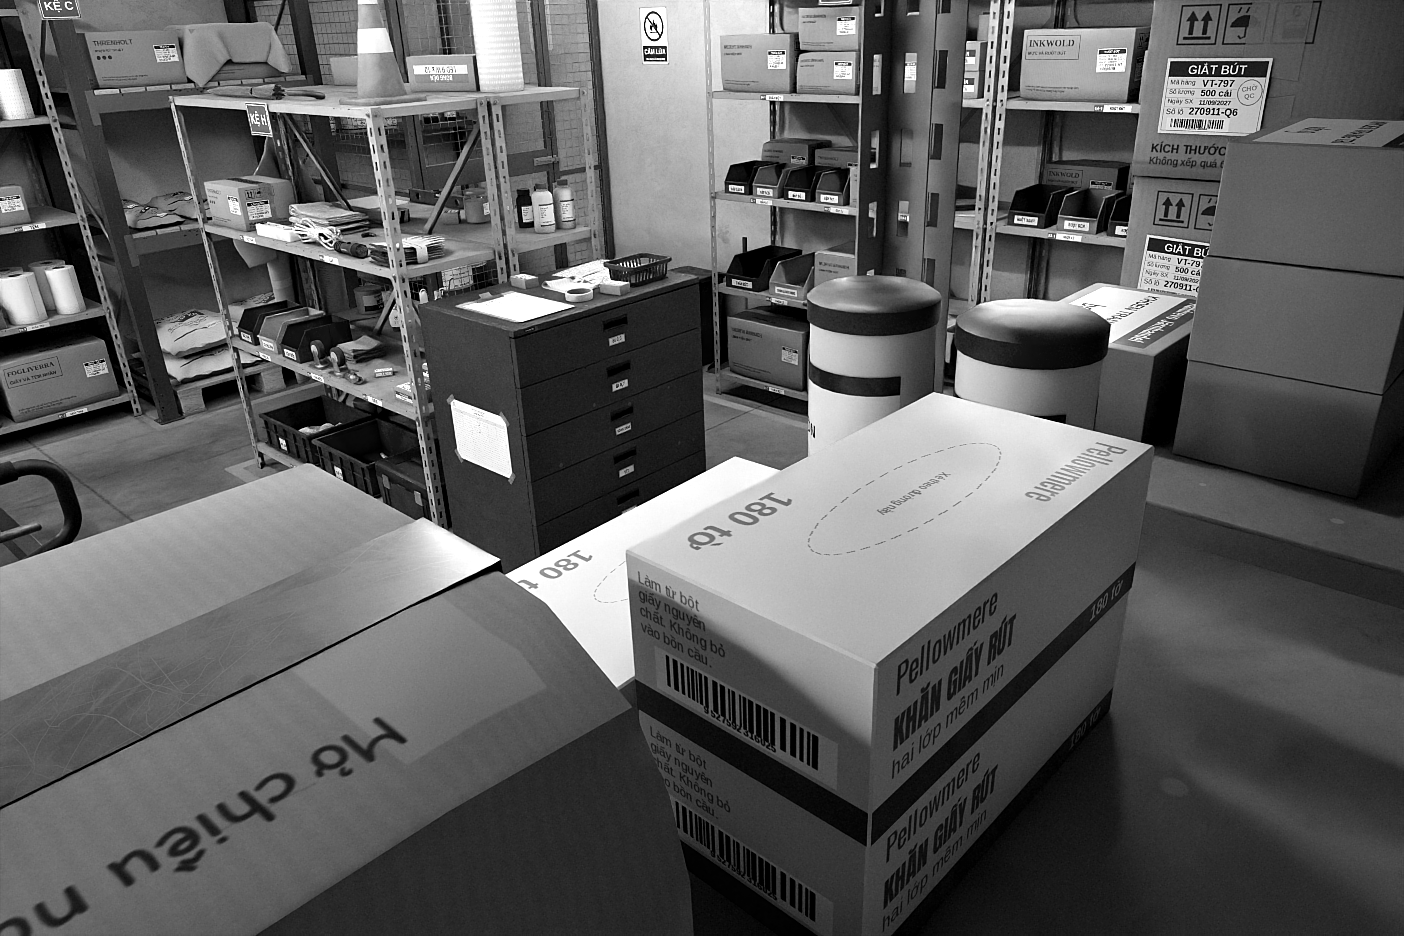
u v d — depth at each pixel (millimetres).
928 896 394
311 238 3608
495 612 311
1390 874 414
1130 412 806
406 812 231
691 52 5291
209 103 3705
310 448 4214
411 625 304
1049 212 3791
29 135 5083
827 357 630
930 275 817
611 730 277
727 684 362
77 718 270
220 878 215
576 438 3206
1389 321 667
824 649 320
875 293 627
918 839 371
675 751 404
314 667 287
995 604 362
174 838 227
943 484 421
